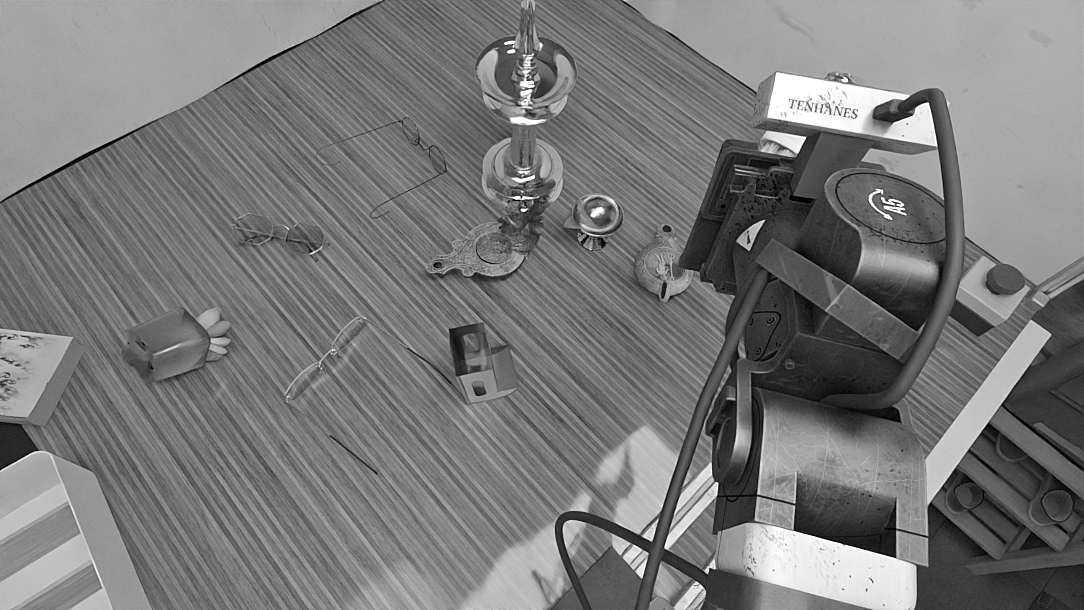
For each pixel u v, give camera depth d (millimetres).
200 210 864
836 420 260
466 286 823
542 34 1058
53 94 819
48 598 583
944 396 775
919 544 235
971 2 712
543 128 958
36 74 789
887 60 825
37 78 793
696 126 972
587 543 679
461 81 999
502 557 669
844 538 253
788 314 282
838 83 309
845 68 875
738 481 269
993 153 796
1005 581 1516
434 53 1026
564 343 790
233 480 696
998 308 775
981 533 1450
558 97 708
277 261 831
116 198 868
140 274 814
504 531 682
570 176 916
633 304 820
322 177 899
